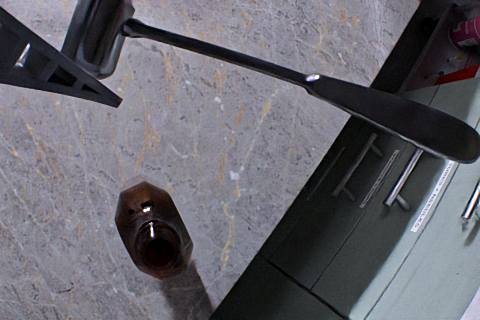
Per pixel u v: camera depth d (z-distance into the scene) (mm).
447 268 383
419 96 694
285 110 363
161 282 333
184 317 339
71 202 311
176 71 334
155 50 328
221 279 349
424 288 394
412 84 1076
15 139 295
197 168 341
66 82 112
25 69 102
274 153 360
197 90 340
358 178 696
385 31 395
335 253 598
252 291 734
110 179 320
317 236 680
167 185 334
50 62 99
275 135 360
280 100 361
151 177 330
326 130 375
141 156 327
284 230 807
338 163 808
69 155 310
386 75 1281
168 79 332
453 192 455
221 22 344
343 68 380
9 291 293
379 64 392
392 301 423
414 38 1320
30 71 101
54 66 101
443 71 1115
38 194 302
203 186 343
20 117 296
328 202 731
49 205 305
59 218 308
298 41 366
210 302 346
